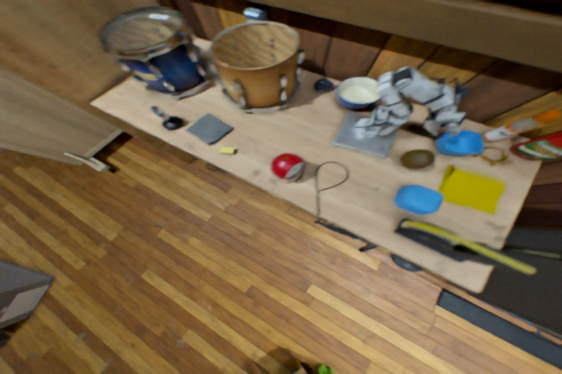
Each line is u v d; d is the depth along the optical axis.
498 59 0.403
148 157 1.525
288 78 0.504
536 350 0.932
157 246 1.263
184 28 0.498
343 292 1.089
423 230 0.371
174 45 0.491
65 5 0.504
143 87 0.694
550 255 0.530
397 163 0.514
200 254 1.224
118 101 0.678
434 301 1.041
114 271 1.226
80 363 1.060
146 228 1.313
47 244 1.325
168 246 1.258
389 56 0.493
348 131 0.542
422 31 0.383
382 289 1.080
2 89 0.878
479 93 0.473
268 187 0.517
